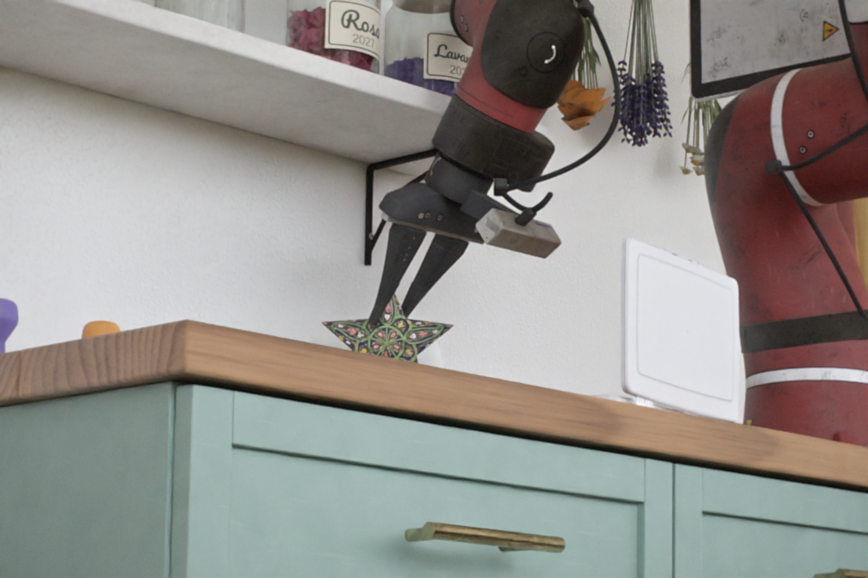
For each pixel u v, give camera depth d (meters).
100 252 2.158
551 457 1.737
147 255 2.199
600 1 2.754
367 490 1.605
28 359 1.595
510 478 1.701
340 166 2.402
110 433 1.541
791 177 2.216
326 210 2.379
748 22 2.401
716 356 2.030
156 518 1.494
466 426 1.688
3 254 2.076
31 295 2.093
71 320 2.123
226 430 1.509
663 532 1.822
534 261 2.603
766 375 2.268
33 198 2.109
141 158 2.210
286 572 1.541
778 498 1.940
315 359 1.558
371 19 2.251
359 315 2.393
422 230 2.190
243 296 2.281
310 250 2.355
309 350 1.555
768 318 2.274
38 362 1.586
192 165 2.256
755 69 2.385
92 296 2.144
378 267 2.423
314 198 2.369
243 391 1.547
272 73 2.114
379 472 1.616
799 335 2.253
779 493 1.942
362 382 1.587
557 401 1.731
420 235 2.182
